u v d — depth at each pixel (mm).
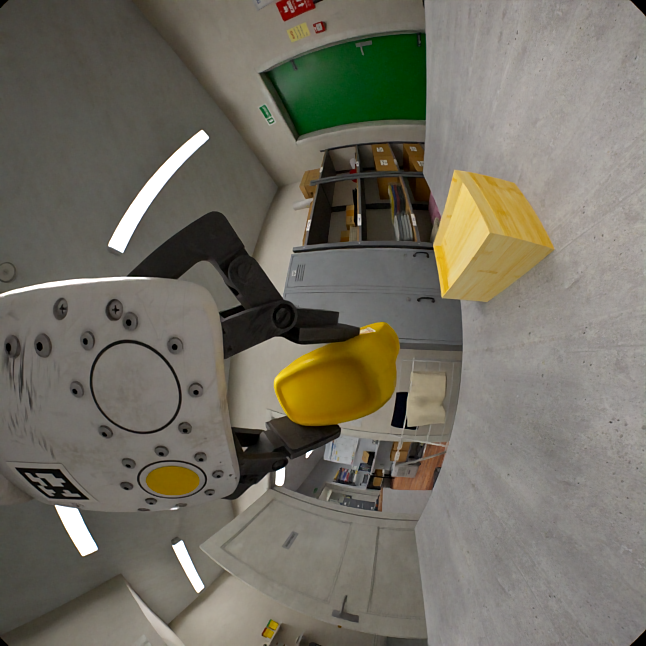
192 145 762
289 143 1463
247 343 56
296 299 1115
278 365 1580
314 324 81
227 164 1274
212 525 954
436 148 384
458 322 764
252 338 57
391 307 912
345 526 844
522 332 185
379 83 611
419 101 683
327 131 1295
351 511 1072
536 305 146
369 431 1199
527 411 134
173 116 468
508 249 146
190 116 596
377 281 968
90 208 307
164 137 529
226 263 55
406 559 394
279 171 1952
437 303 827
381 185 1351
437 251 395
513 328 214
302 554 526
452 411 1006
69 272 292
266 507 1005
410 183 1471
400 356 1260
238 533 610
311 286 1103
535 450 85
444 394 634
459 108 141
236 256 57
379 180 1293
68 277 291
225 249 53
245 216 1781
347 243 1091
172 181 806
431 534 208
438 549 139
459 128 194
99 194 324
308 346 1525
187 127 646
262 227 2112
